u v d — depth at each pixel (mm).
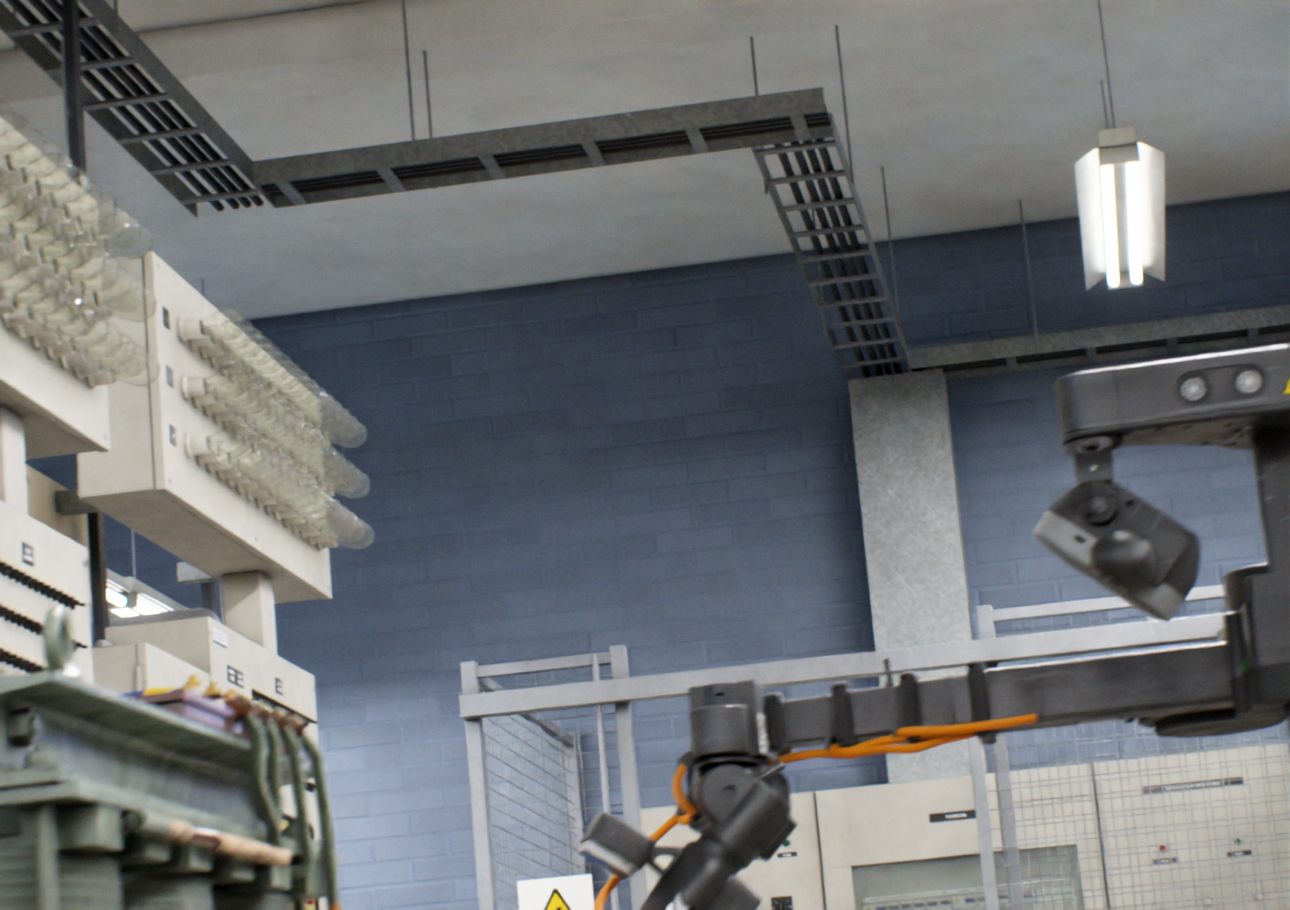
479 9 8147
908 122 9507
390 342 10875
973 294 10607
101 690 1847
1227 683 2502
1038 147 9846
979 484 10478
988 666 8748
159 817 1859
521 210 10026
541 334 10801
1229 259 10503
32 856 1794
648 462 10658
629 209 10110
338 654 10685
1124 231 8901
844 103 8390
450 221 10075
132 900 1942
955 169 9992
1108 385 2454
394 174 7981
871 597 10233
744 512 10576
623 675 8893
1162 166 8238
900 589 10224
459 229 10165
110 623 6617
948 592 10200
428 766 10564
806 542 10525
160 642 6190
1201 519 10347
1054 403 10494
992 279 10608
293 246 10192
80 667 5386
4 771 1775
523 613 10619
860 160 9823
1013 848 8640
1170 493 10379
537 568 10642
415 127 9179
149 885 1951
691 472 10629
